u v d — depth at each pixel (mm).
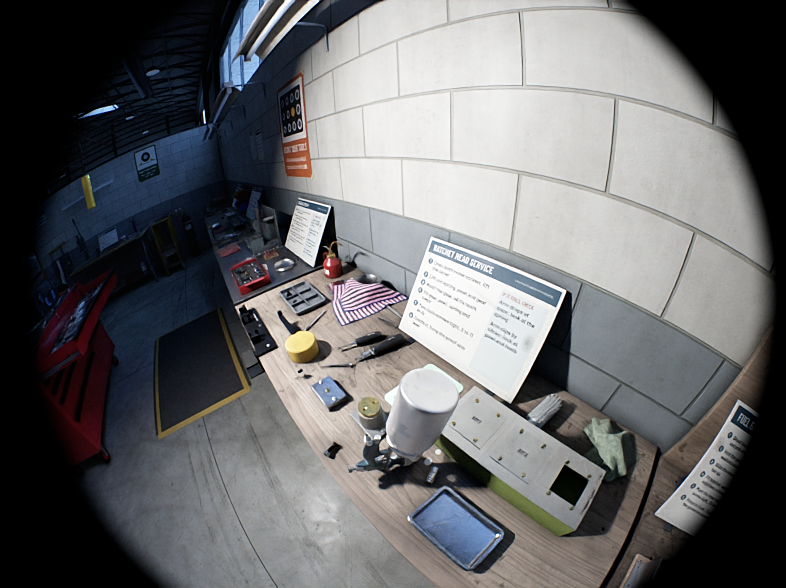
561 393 640
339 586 738
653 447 430
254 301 1084
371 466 468
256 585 661
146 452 1142
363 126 844
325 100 935
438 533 384
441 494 454
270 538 906
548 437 469
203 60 3852
